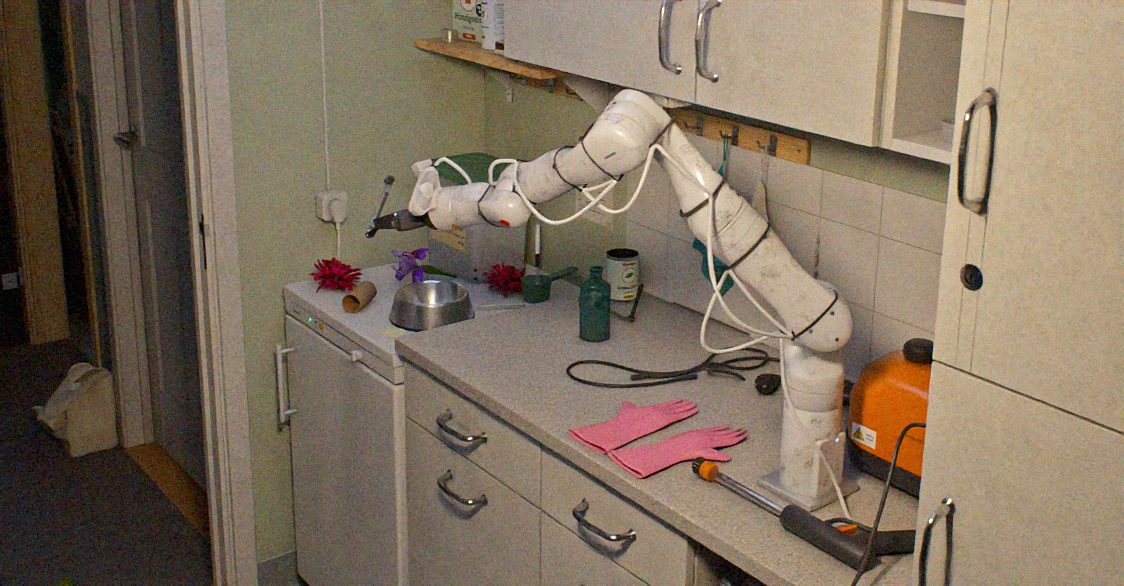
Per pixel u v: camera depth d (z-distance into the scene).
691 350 2.572
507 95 3.251
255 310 3.057
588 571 2.190
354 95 3.102
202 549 3.452
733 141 2.601
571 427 2.209
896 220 2.307
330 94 3.060
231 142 2.910
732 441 2.156
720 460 2.093
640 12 2.251
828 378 1.930
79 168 3.939
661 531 2.008
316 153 3.070
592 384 2.384
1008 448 1.462
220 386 3.037
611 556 2.128
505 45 2.602
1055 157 1.358
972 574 1.530
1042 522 1.440
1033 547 1.455
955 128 1.454
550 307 2.791
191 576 3.323
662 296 2.870
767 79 2.029
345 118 3.100
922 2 1.810
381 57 3.127
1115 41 1.284
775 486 2.000
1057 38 1.335
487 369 2.446
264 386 3.117
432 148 3.280
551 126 3.129
